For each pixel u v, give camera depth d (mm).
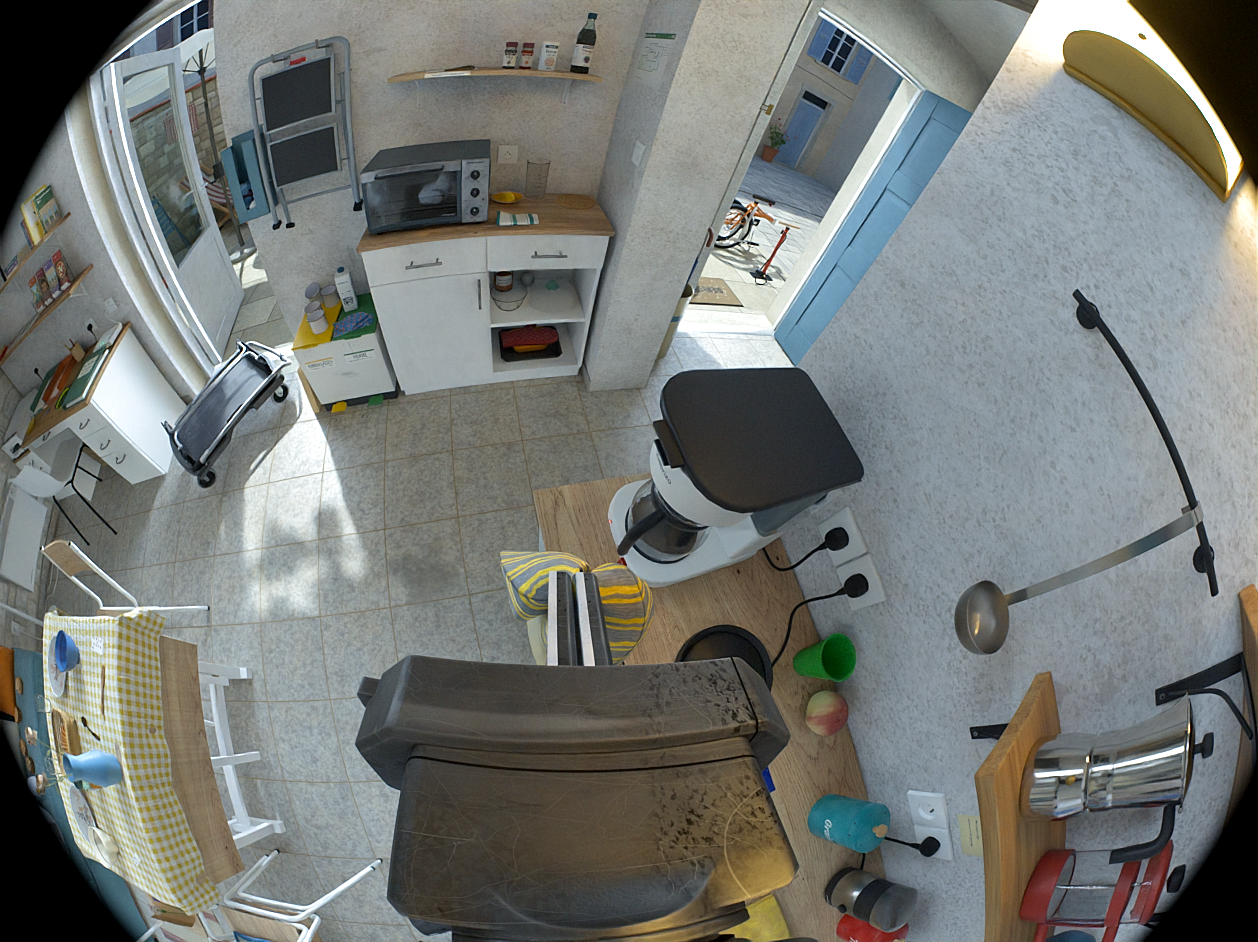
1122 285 128
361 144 818
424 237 1003
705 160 988
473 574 1394
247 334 1568
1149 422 133
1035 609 275
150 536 864
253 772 684
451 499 1512
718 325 2558
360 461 1466
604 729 73
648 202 1104
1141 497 149
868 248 1730
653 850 50
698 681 90
